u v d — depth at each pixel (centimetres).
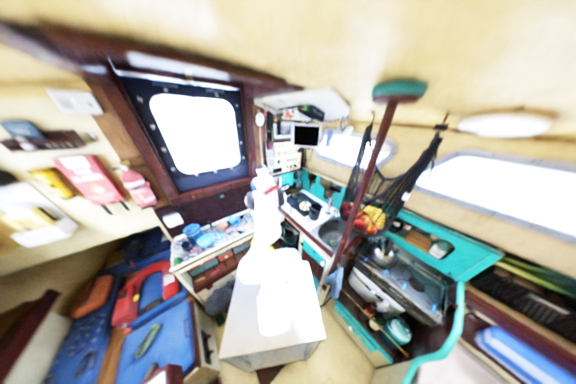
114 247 124.7
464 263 69.1
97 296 82.9
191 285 92.4
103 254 114.8
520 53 19.6
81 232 65.8
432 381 61.7
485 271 70.0
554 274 65.0
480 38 18.4
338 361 98.6
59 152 52.6
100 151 59.5
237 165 110.4
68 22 20.4
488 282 68.3
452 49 21.3
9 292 68.9
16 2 16.3
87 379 60.1
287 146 129.8
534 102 29.9
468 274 68.7
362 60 29.2
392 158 81.0
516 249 56.2
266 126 106.2
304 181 159.9
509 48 19.2
